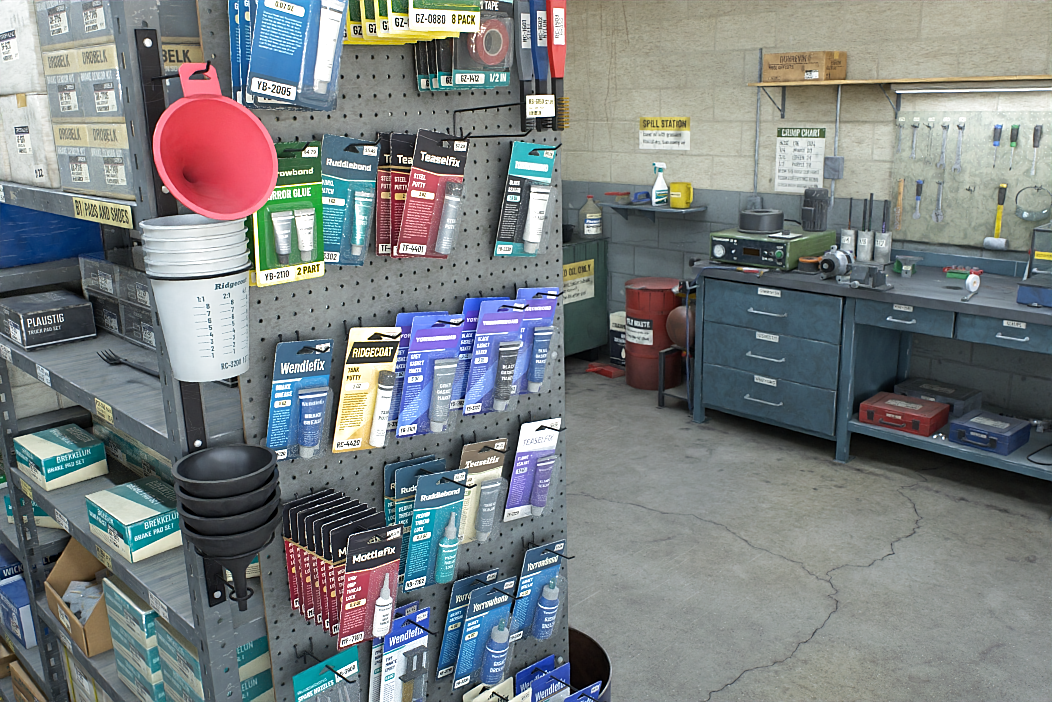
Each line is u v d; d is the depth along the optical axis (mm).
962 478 4363
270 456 1145
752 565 3621
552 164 1467
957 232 4636
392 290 1335
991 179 4468
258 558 1258
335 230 1226
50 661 2097
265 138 1008
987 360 4679
